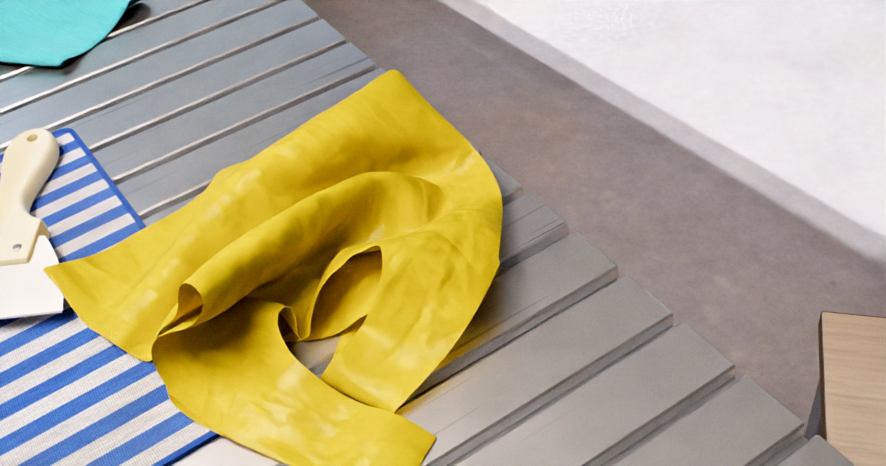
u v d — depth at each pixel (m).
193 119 0.848
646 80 2.229
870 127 2.038
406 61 2.376
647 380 0.605
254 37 0.934
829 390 0.934
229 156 0.806
